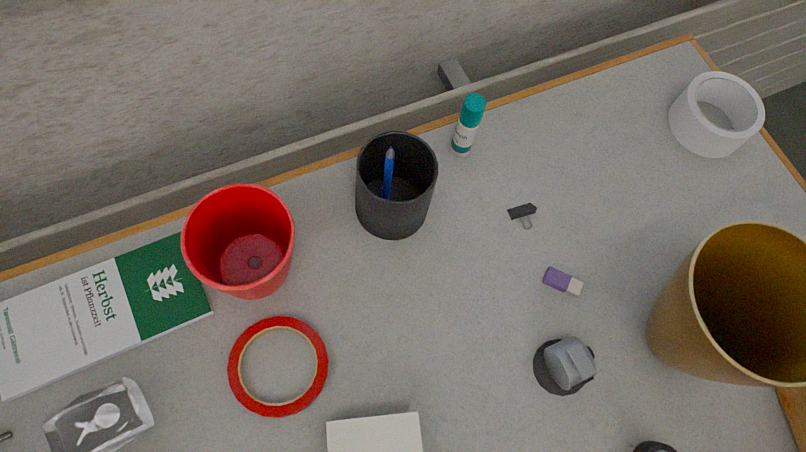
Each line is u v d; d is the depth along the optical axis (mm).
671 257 683
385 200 570
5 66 573
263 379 591
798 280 548
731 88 742
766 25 1056
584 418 601
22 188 743
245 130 841
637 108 765
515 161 717
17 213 782
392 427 539
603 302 654
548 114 750
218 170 720
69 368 570
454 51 892
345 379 597
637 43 893
